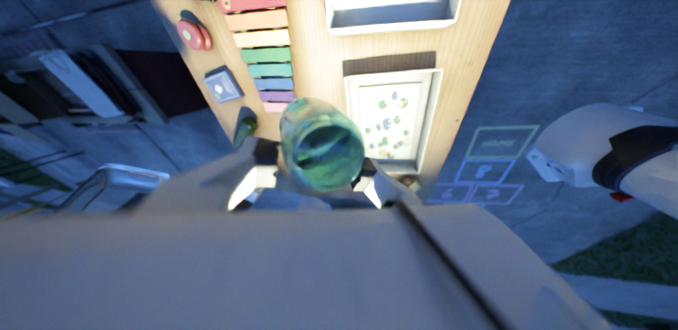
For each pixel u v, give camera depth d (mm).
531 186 1203
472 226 58
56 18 1014
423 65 281
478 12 224
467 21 233
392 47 272
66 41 1114
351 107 352
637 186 197
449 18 217
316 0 249
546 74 762
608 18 607
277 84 331
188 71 1062
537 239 1610
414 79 295
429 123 307
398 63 286
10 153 2910
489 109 918
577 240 1511
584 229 1397
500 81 820
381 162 436
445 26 228
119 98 777
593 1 588
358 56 290
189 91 1077
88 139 1970
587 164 247
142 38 1005
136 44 1038
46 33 1089
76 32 1054
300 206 575
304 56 306
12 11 1034
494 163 1137
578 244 1548
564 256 1724
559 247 1633
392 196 78
